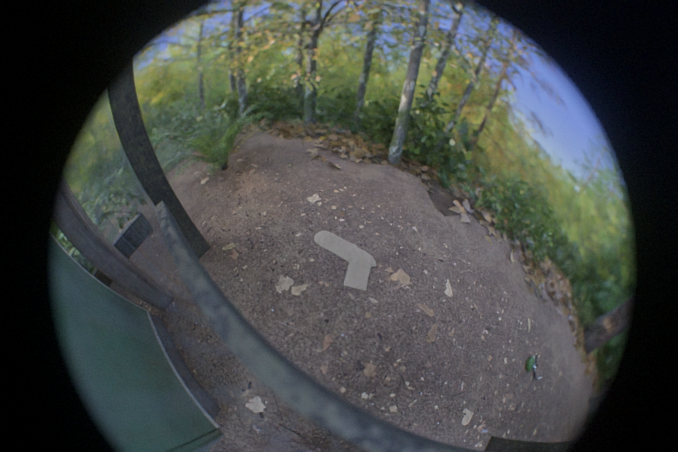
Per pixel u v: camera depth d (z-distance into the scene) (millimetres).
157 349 281
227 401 351
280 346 482
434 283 666
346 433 134
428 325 566
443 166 1617
